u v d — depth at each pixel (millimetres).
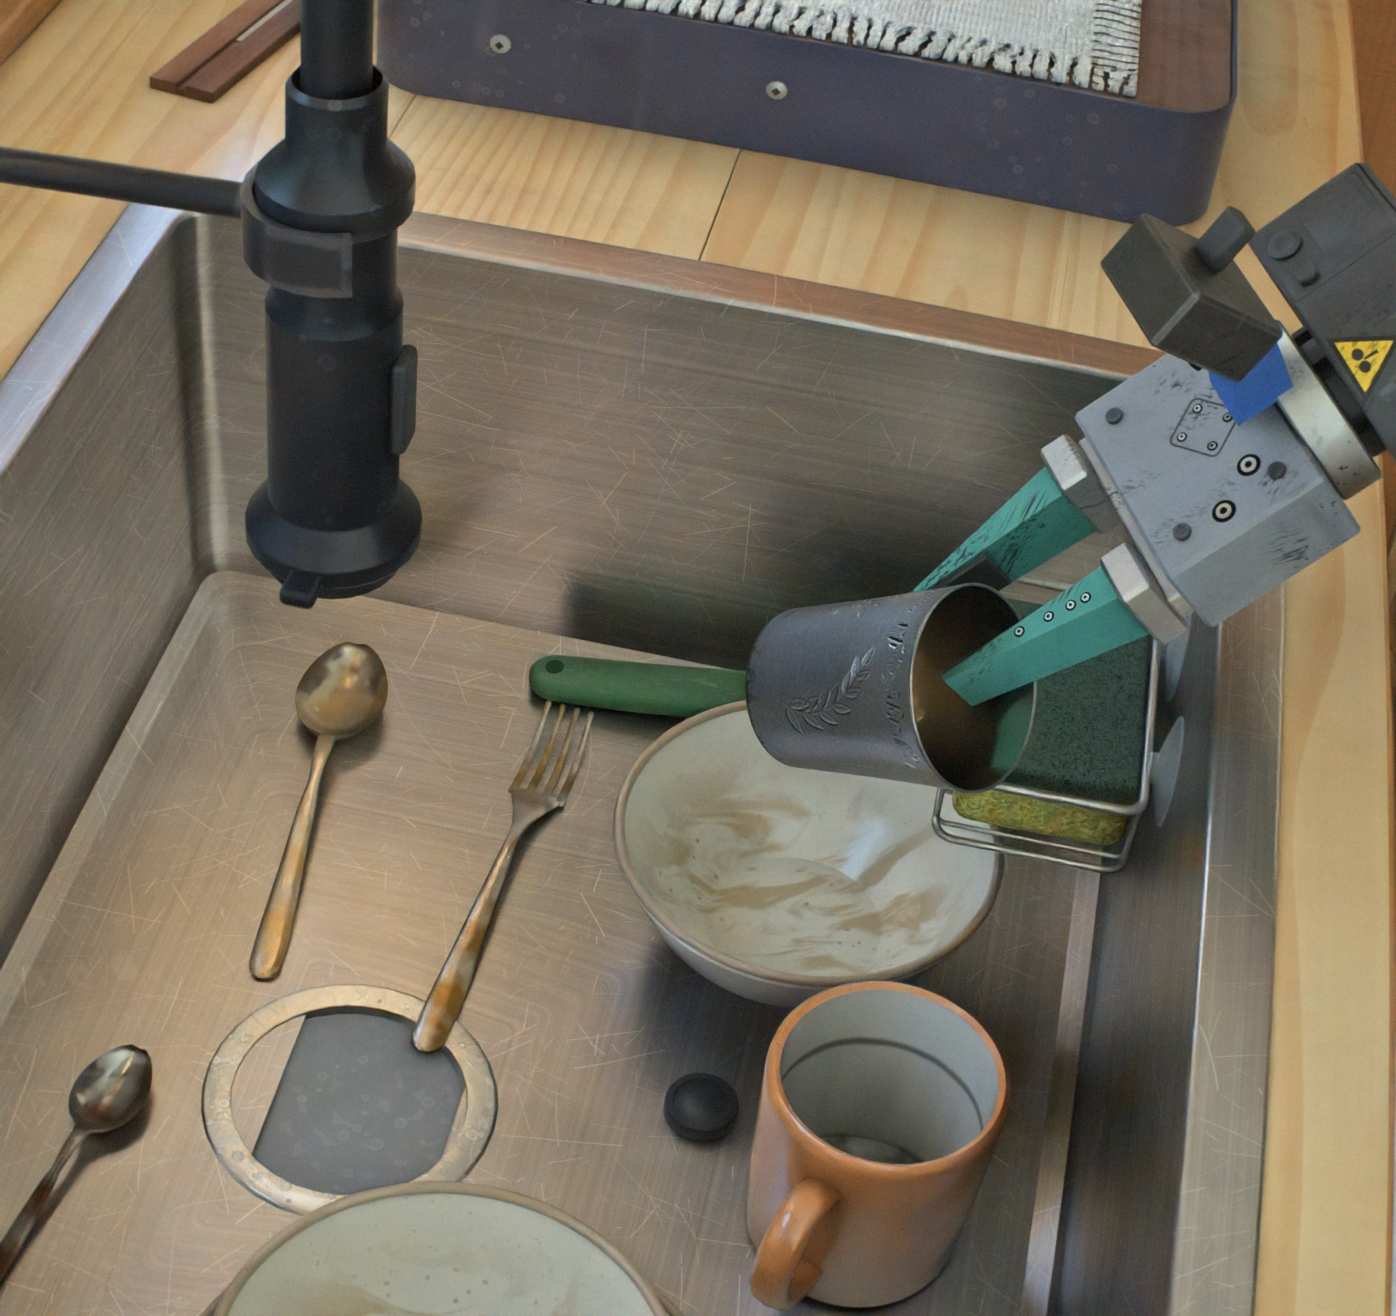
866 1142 878
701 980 937
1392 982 706
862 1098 864
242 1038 893
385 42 1022
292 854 954
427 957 933
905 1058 845
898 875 957
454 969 924
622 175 993
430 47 1010
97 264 911
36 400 845
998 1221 864
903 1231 790
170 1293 809
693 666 1061
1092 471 797
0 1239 815
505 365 972
